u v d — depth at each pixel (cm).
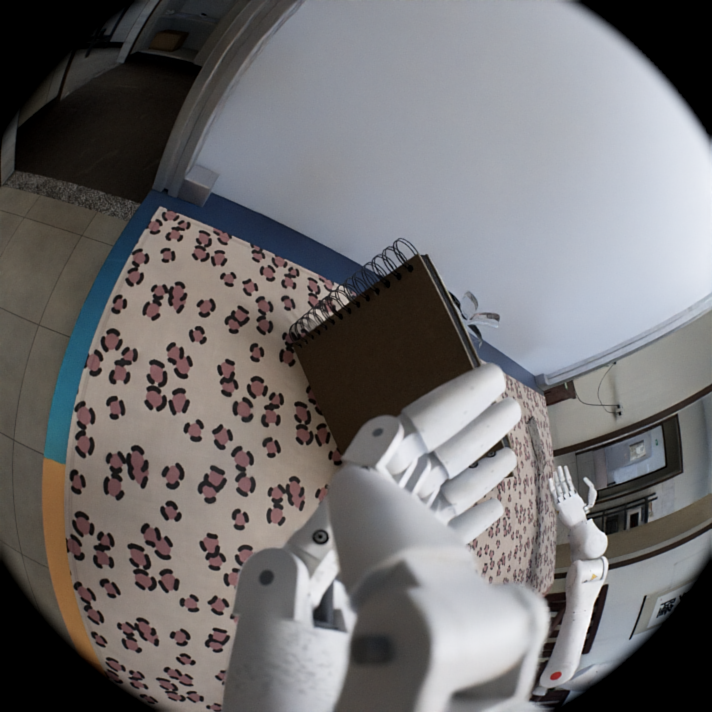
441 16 13.8
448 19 14.0
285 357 34.2
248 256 35.6
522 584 49.4
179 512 20.6
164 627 13.4
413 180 34.7
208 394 26.9
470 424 8.9
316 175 34.3
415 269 22.7
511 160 29.7
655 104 10.7
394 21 15.3
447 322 21.9
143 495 19.1
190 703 7.4
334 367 31.3
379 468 6.7
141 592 14.2
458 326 22.5
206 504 22.6
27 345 52.3
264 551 5.4
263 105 24.6
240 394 29.1
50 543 10.0
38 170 55.2
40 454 46.7
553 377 90.7
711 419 162.2
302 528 5.9
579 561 42.0
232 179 33.7
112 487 17.4
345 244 45.5
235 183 34.3
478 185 34.2
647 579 65.4
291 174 33.9
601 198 30.8
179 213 30.8
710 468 144.7
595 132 21.5
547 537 65.2
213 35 114.1
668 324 55.9
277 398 31.7
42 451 47.7
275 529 25.7
